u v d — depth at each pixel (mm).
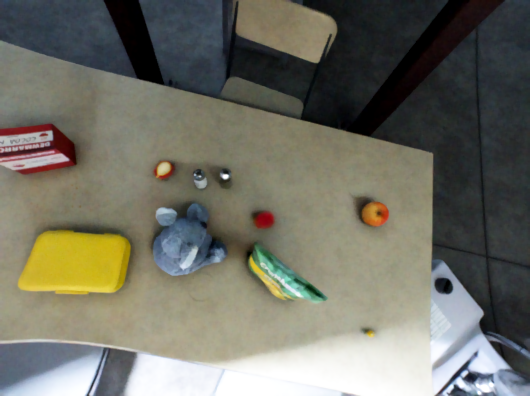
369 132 1684
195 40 1971
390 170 1005
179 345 758
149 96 970
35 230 798
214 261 789
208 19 2042
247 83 1380
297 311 823
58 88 936
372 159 1009
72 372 943
